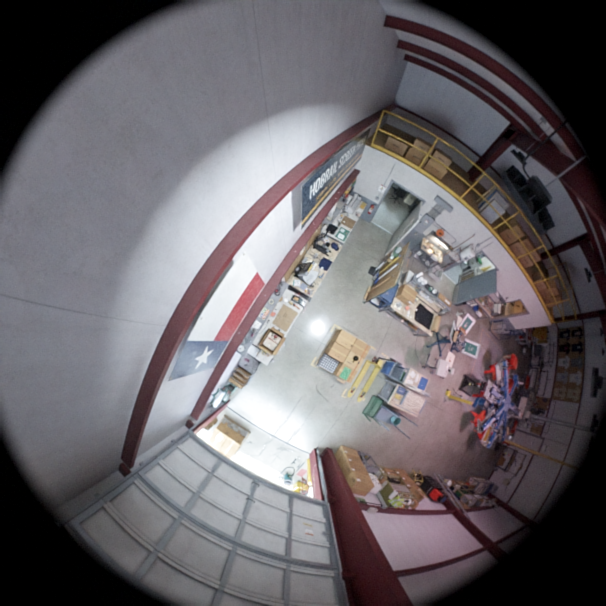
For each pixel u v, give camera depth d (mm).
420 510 1768
